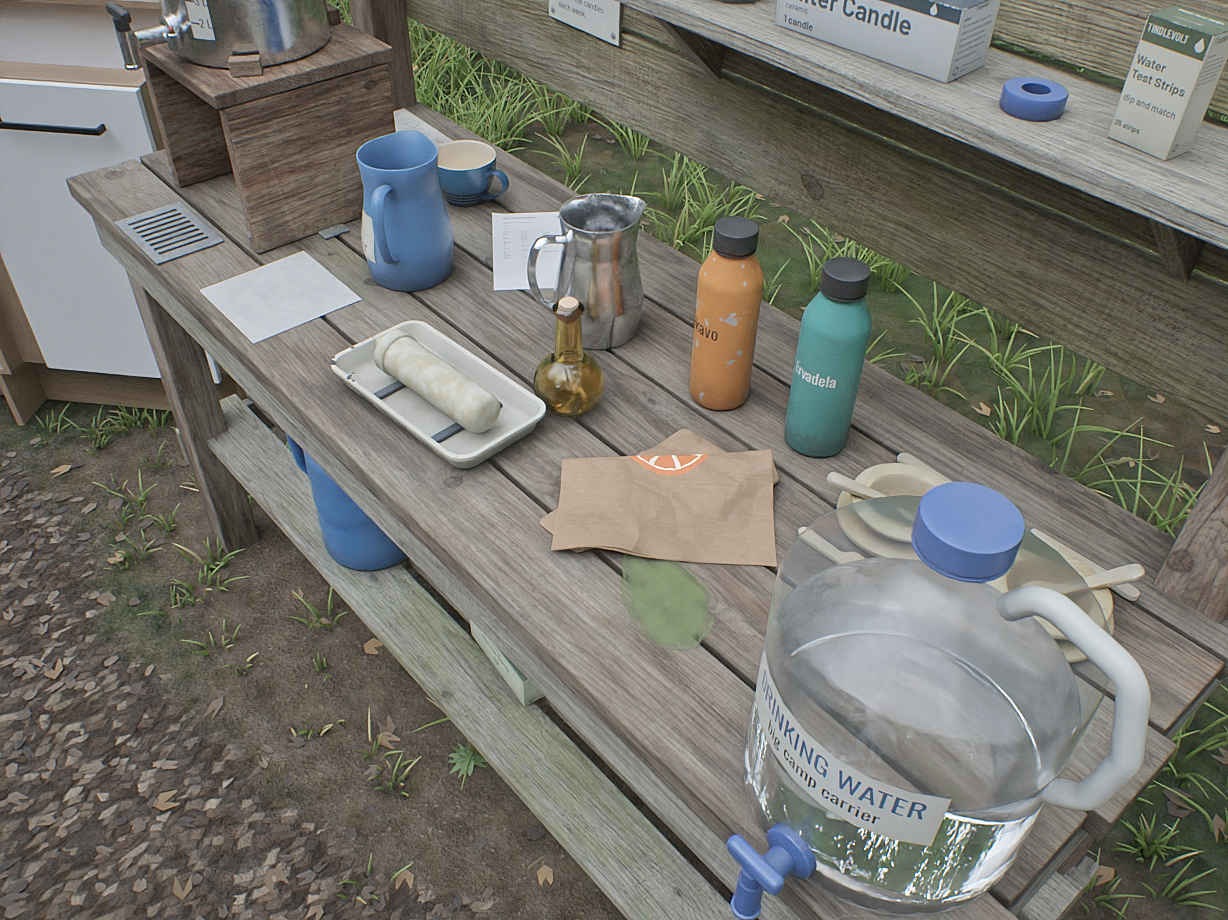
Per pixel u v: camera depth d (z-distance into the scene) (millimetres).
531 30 1552
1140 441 2466
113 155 1980
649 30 1366
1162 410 2554
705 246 3093
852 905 810
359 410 1245
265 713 1871
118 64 2388
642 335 1369
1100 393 2597
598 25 1428
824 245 3110
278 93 1397
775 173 1307
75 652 1964
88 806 1732
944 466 1188
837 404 1141
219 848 1680
